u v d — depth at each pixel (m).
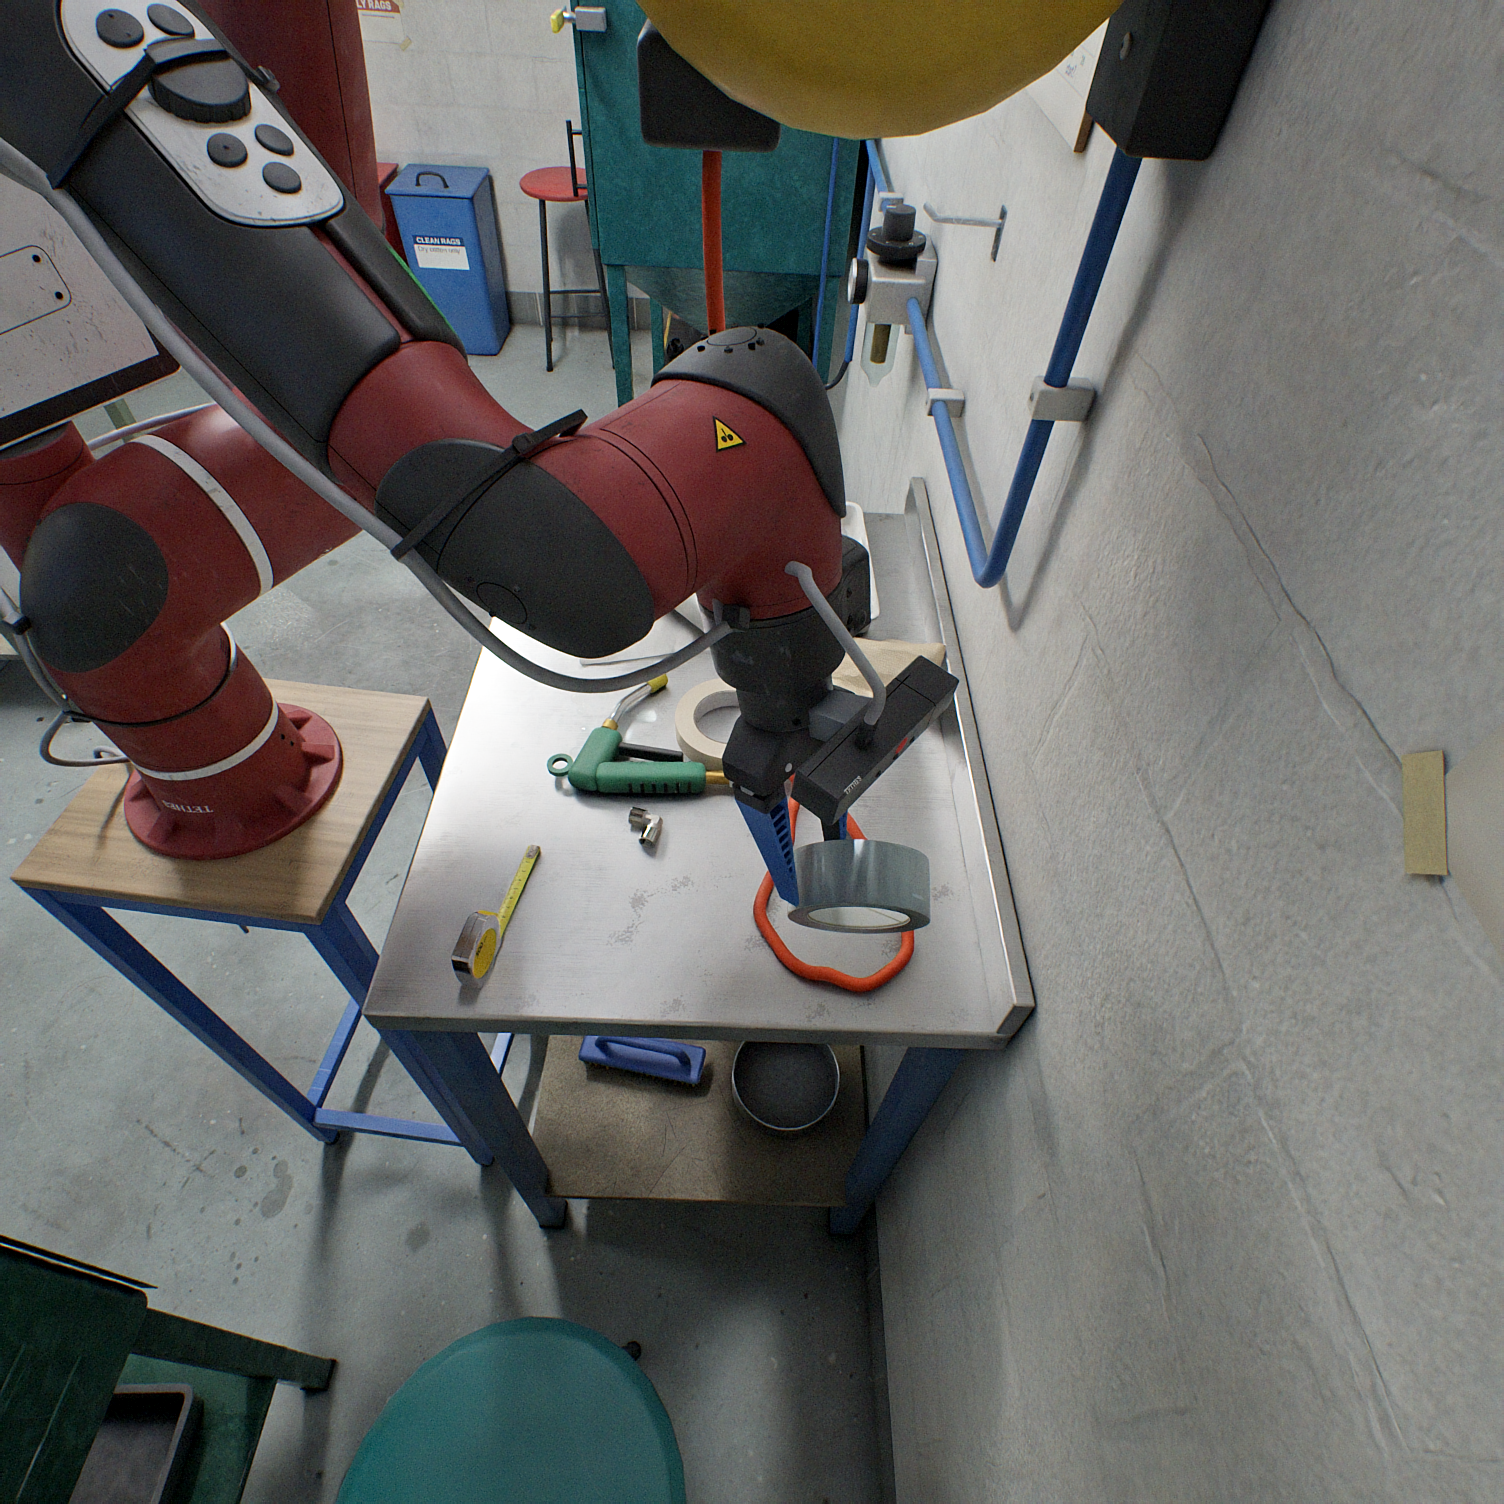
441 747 1.039
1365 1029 0.331
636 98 1.693
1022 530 0.759
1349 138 0.360
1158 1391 0.472
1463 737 0.292
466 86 3.000
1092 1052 0.574
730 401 0.365
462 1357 0.788
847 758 0.460
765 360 0.375
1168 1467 0.459
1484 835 0.281
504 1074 1.567
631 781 0.851
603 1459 0.745
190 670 0.708
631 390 2.158
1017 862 0.738
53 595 0.585
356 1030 1.609
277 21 0.456
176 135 0.290
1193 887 0.457
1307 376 0.381
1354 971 0.338
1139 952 0.514
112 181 0.295
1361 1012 0.333
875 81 0.422
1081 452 0.633
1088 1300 0.565
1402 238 0.328
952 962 0.762
